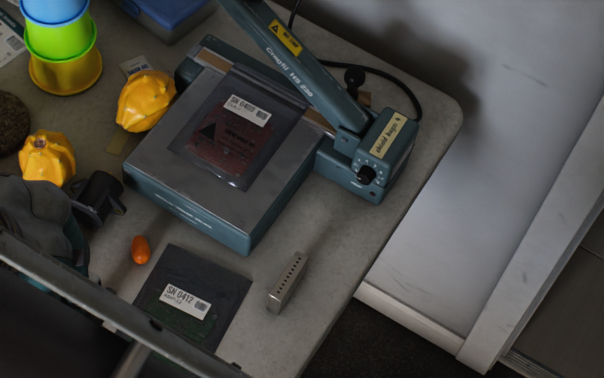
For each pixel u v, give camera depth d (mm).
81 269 1018
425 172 1457
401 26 1530
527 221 1702
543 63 1431
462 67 1523
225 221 1313
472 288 1934
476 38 1466
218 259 1353
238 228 1309
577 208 1582
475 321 2012
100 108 1457
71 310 389
